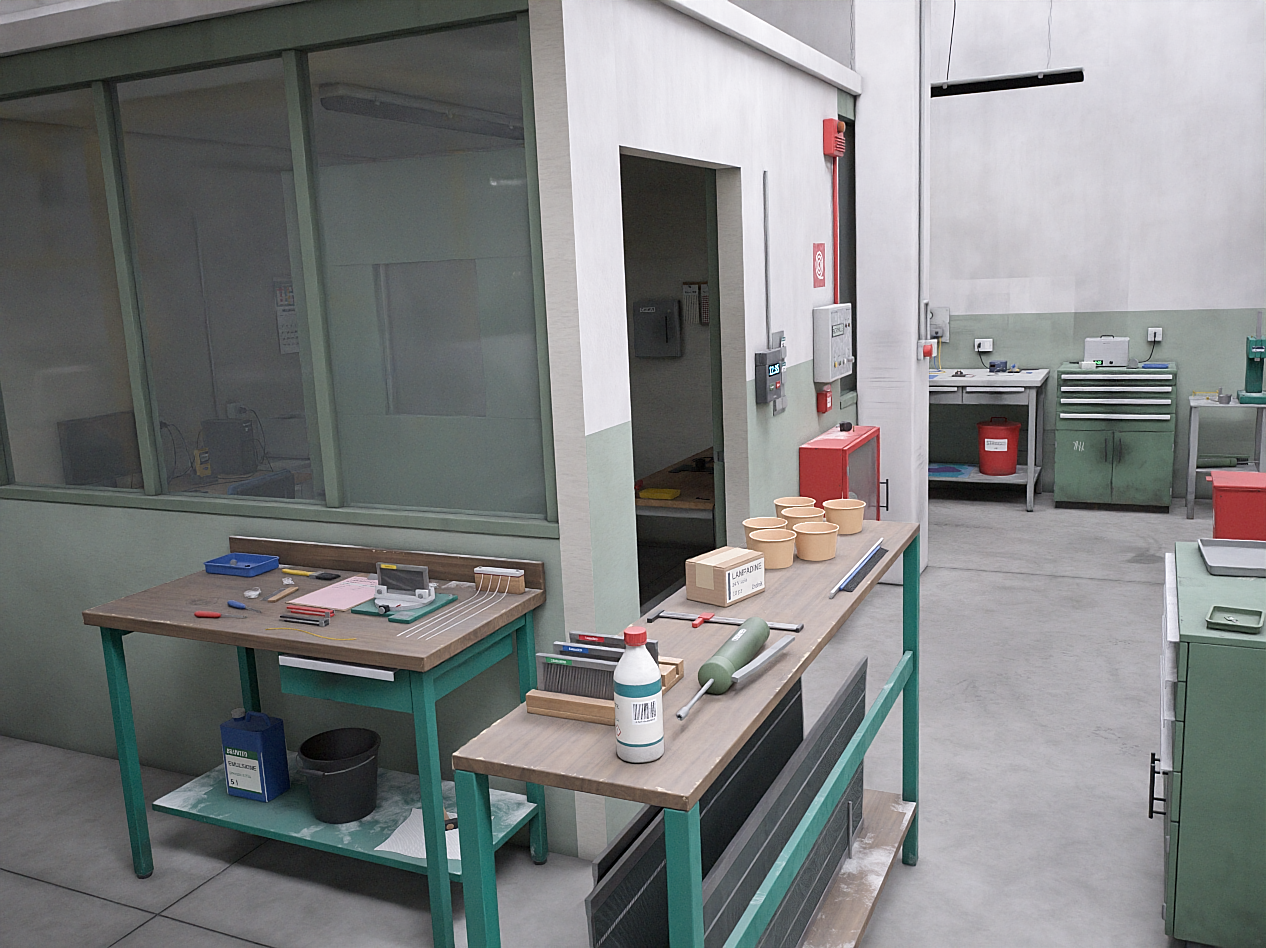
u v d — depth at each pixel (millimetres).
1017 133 7656
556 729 1795
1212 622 2599
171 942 3005
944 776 3753
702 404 6777
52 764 4173
